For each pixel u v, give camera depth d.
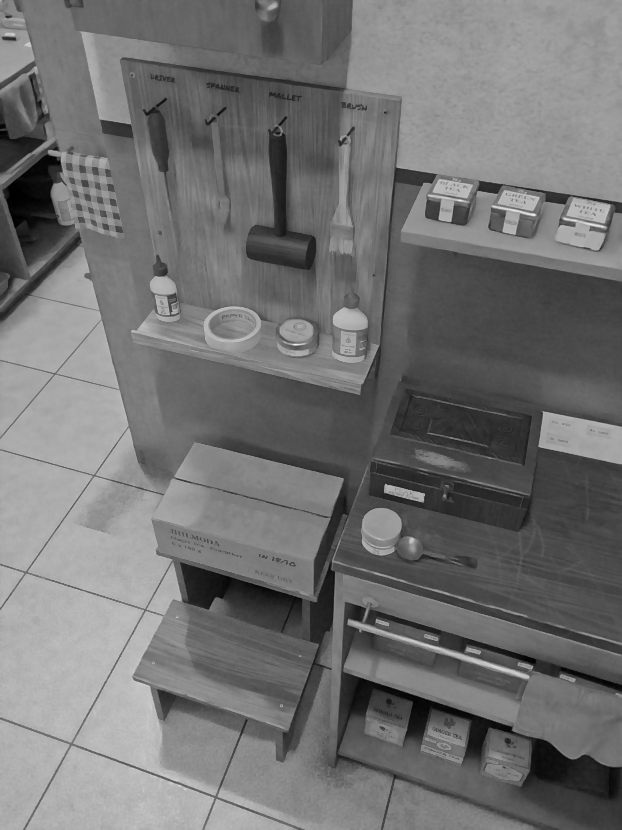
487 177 1.018
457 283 1.146
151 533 2.047
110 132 1.164
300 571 1.391
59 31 1.357
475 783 1.537
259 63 1.013
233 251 1.227
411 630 1.253
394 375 1.316
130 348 1.882
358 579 1.053
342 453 1.504
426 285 1.167
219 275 1.272
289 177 1.100
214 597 1.837
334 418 1.441
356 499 1.117
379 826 1.547
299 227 1.154
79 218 1.562
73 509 2.104
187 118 1.089
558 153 0.966
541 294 1.113
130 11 0.899
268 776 1.613
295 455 1.556
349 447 1.484
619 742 0.999
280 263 1.137
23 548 2.015
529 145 0.971
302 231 1.157
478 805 1.574
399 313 1.220
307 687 1.747
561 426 1.216
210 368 1.458
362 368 1.221
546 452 1.180
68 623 1.862
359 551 1.053
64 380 2.468
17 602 1.903
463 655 1.011
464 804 1.575
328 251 1.167
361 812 1.565
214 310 1.327
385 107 0.984
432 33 0.918
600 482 1.138
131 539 2.034
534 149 0.973
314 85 1.002
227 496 1.456
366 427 1.429
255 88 1.025
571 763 1.553
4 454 2.246
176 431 1.632
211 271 1.271
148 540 2.031
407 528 1.080
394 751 1.580
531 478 1.034
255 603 1.898
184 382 1.512
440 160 1.023
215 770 1.622
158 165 1.109
